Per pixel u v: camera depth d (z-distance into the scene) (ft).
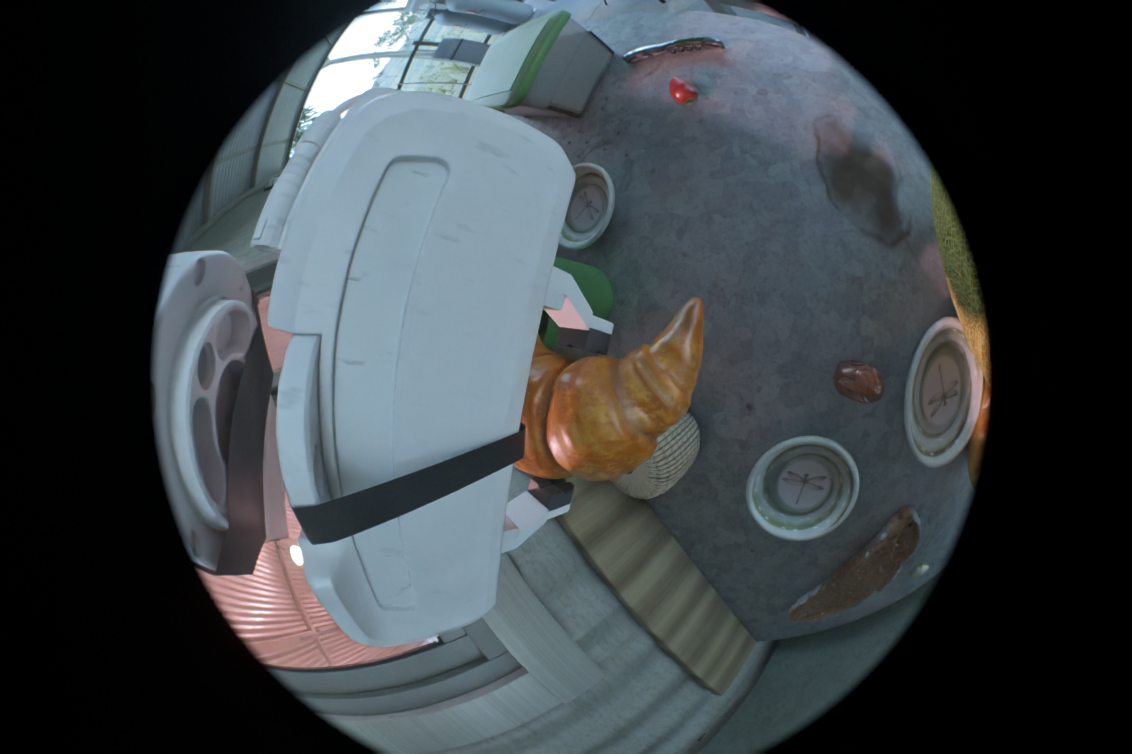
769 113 0.242
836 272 0.308
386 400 0.164
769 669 0.382
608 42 0.370
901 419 0.215
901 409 0.216
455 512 0.216
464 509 0.223
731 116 0.321
